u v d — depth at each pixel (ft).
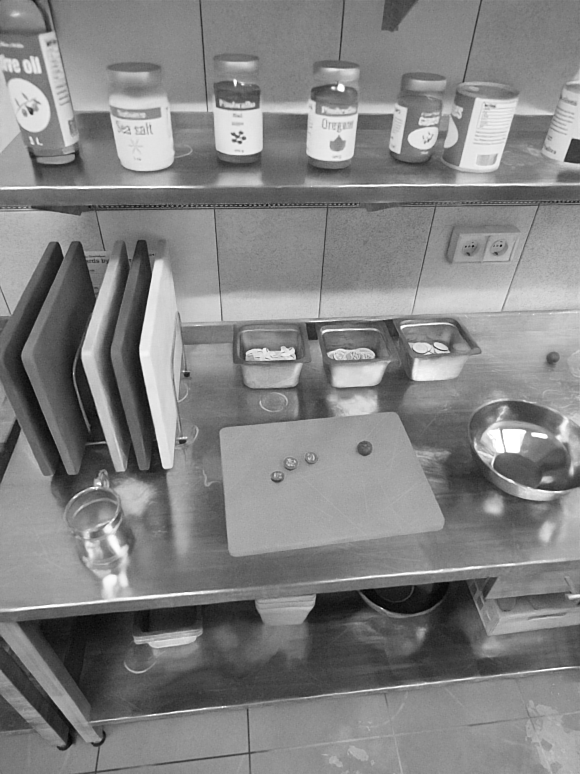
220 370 4.208
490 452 3.586
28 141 2.724
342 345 4.306
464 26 3.206
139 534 3.063
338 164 2.869
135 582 2.841
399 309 4.575
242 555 2.973
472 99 2.735
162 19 3.012
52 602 2.742
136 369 3.083
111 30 3.019
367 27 3.152
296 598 4.433
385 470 3.416
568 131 3.009
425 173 2.916
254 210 3.830
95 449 3.538
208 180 2.720
